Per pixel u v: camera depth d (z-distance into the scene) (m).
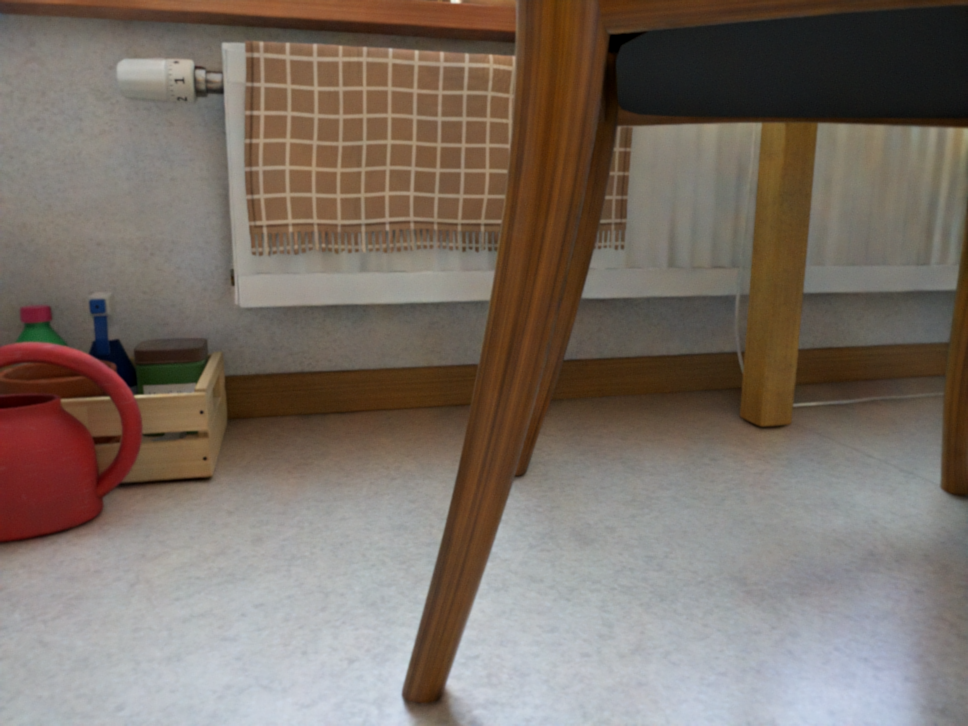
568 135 0.351
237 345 1.020
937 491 0.773
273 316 1.024
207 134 0.958
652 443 0.931
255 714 0.426
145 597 0.553
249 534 0.663
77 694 0.441
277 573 0.593
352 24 0.934
